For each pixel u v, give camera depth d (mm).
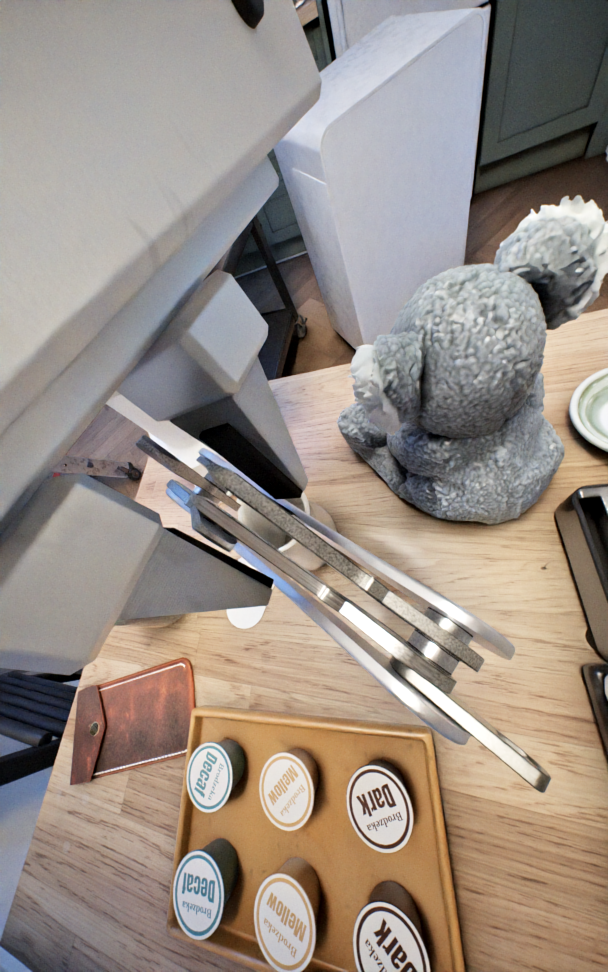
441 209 1103
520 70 1347
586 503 245
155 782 293
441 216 1123
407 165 952
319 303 1900
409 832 194
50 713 604
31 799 508
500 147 1562
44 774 579
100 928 263
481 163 1621
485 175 1711
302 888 202
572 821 196
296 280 2079
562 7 1203
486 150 1576
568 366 308
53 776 332
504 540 269
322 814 236
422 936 195
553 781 205
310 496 354
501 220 1635
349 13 1216
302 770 227
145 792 293
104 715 334
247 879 237
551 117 1463
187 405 51
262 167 61
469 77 858
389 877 210
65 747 341
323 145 829
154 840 275
